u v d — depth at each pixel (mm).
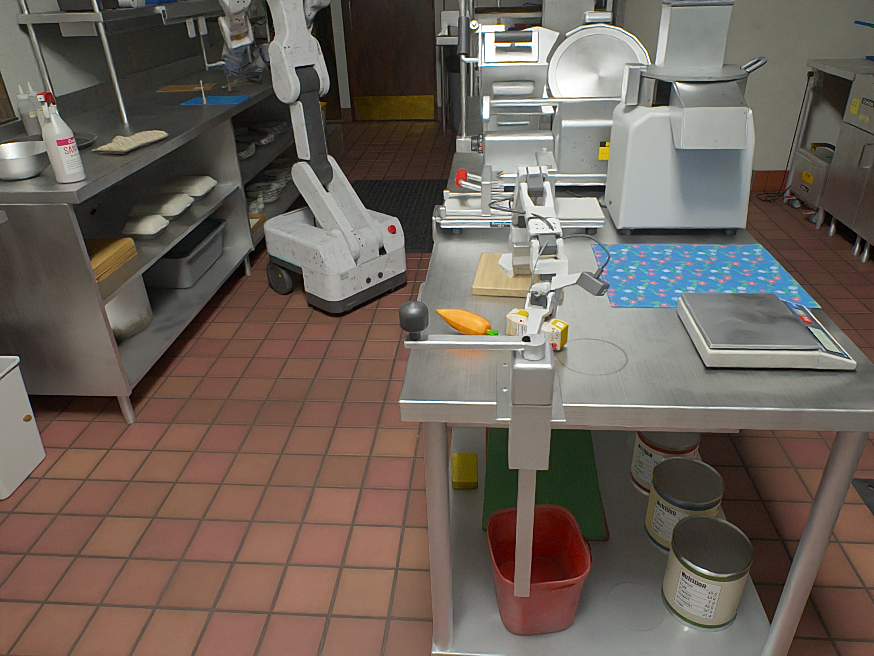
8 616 1714
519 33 1683
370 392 2577
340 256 3021
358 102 7101
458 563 1516
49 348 2256
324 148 3118
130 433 2388
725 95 1331
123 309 2622
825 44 4182
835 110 4372
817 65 3911
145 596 1757
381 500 2050
